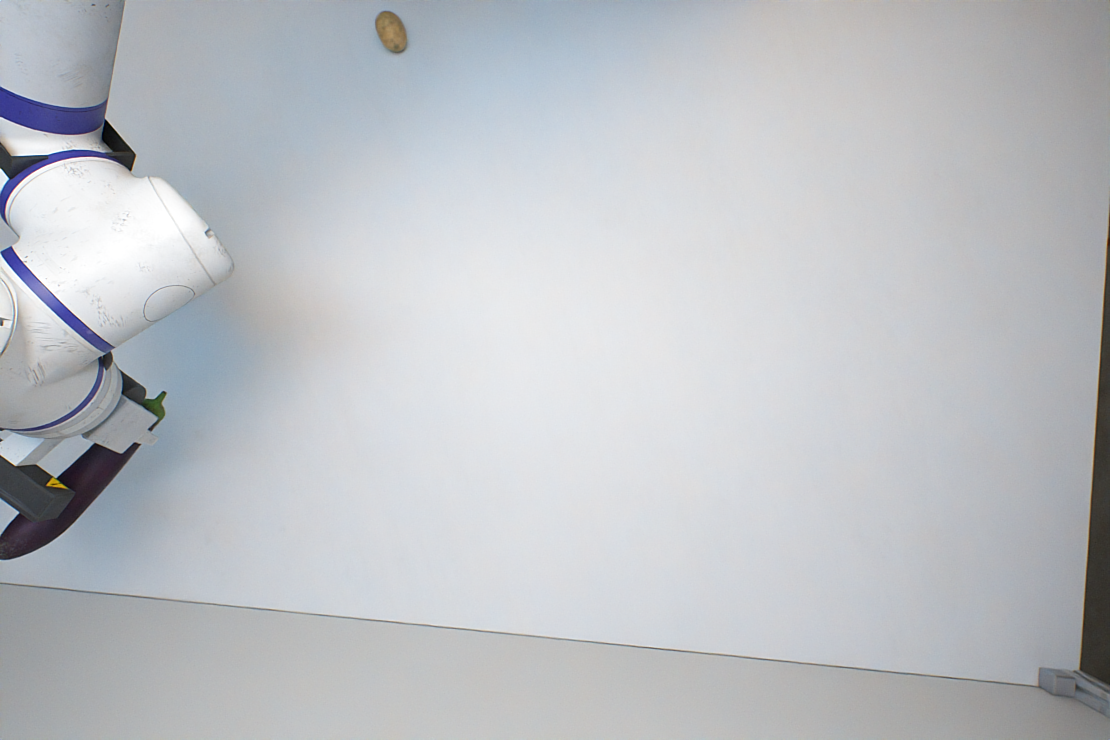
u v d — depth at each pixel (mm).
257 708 584
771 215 845
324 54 855
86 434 560
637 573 827
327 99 853
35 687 583
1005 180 846
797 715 674
